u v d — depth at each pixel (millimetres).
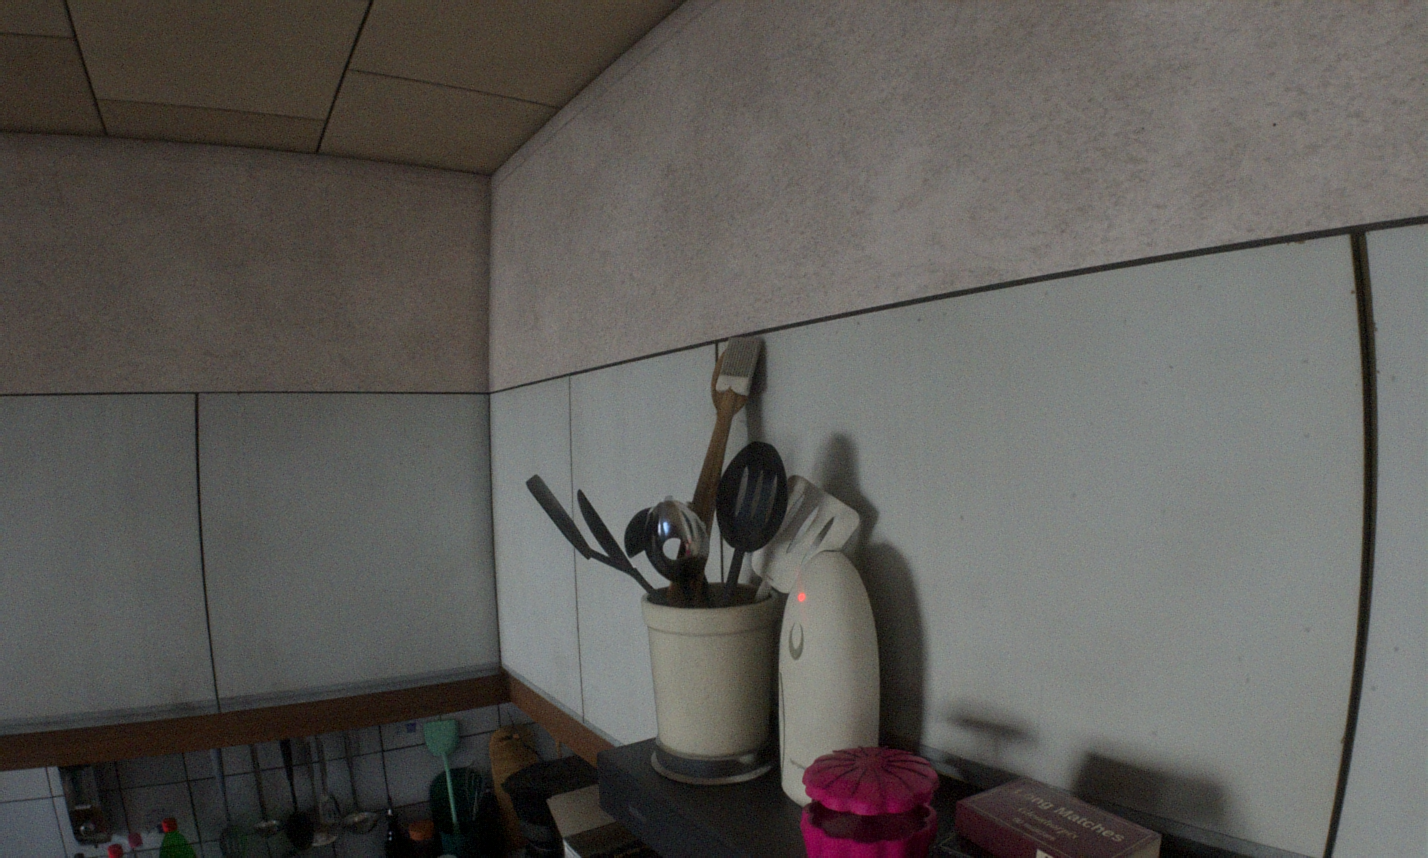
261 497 1197
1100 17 446
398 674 1345
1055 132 487
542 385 1239
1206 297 409
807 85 697
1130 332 454
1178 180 417
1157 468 442
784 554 659
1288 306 367
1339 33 319
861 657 569
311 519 1253
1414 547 311
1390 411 322
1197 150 404
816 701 576
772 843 531
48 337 964
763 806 595
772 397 759
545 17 882
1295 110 349
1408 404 313
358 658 1298
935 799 587
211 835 1345
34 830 1107
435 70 994
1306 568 362
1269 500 382
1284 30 346
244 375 1178
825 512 647
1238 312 393
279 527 1217
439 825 1658
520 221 1324
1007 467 539
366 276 1312
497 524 1448
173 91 911
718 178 823
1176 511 432
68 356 987
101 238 1012
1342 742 338
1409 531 313
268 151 1181
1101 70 452
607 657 1076
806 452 720
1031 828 382
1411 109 294
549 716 1336
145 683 1057
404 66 969
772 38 736
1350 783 331
